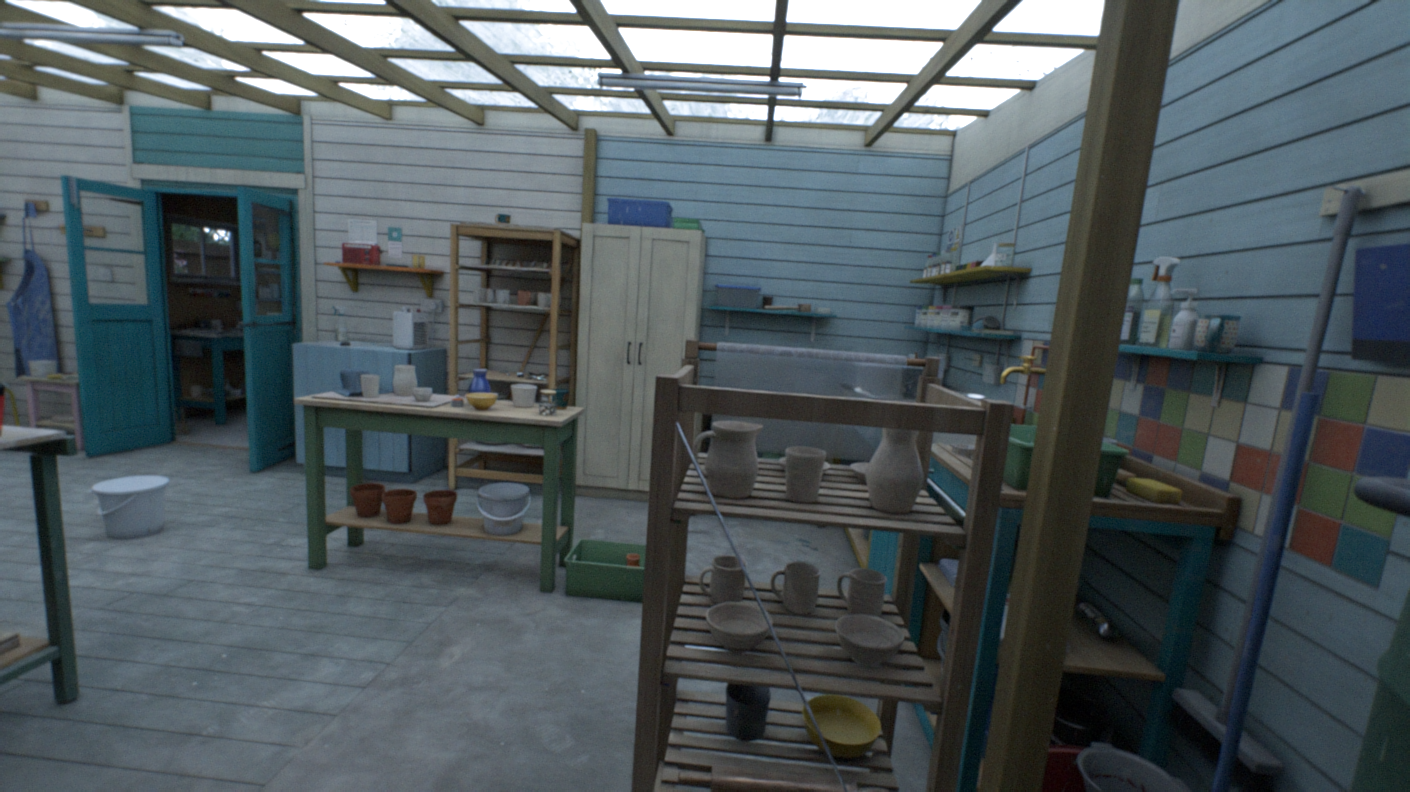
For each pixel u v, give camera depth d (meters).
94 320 4.268
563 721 1.984
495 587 2.855
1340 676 1.248
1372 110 1.277
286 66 3.377
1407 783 0.666
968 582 1.088
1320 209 1.357
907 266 4.255
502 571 3.025
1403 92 1.218
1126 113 0.867
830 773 1.385
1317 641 1.302
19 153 4.570
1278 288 1.471
